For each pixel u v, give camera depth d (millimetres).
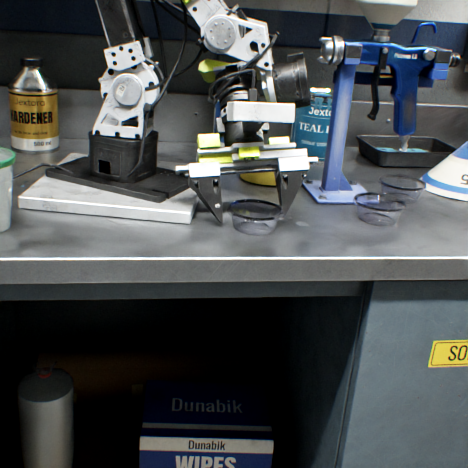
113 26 891
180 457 1145
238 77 908
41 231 841
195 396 1239
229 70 913
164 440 1129
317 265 831
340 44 968
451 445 1010
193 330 1516
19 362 1472
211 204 893
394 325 903
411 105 1028
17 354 1463
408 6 942
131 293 840
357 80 1031
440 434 997
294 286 877
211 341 1536
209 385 1276
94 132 948
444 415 983
